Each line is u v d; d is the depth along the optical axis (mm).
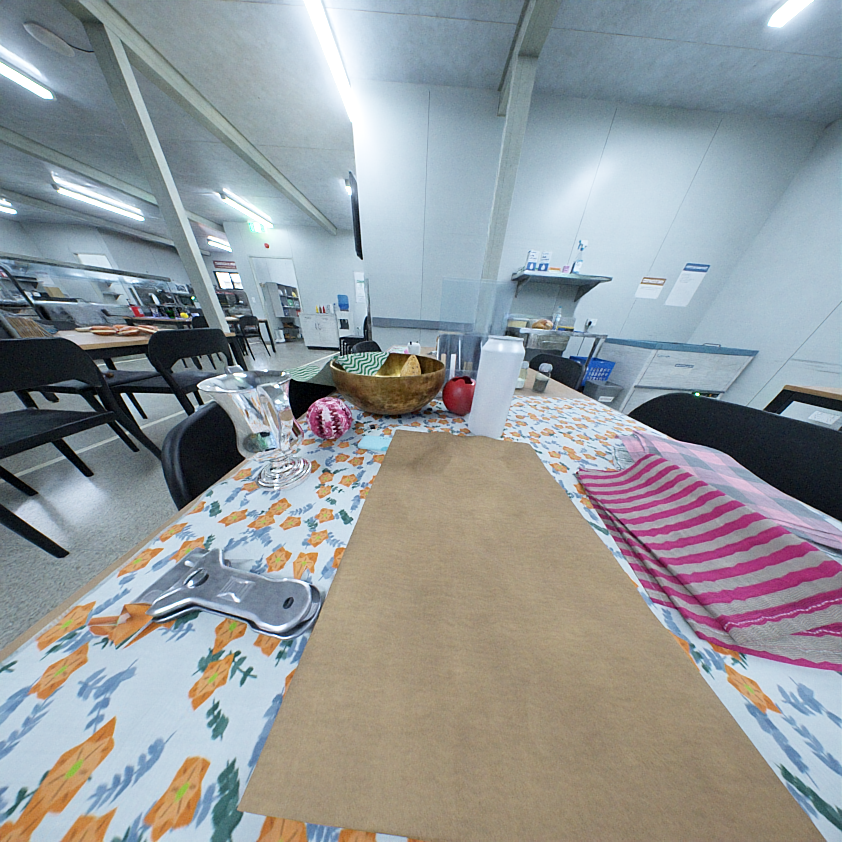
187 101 1697
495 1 1158
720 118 1661
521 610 140
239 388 207
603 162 1797
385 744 95
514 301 2347
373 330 2521
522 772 90
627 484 255
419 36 1326
